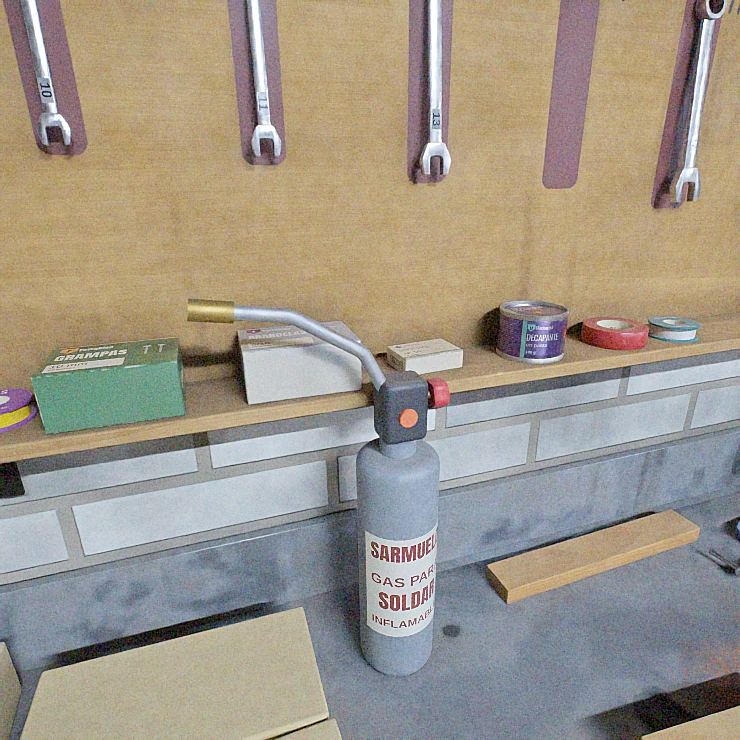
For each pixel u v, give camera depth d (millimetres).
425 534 432
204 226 425
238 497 543
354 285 484
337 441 559
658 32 495
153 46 372
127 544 521
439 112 438
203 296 444
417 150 459
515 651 515
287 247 452
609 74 493
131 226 407
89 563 515
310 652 445
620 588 591
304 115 420
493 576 591
